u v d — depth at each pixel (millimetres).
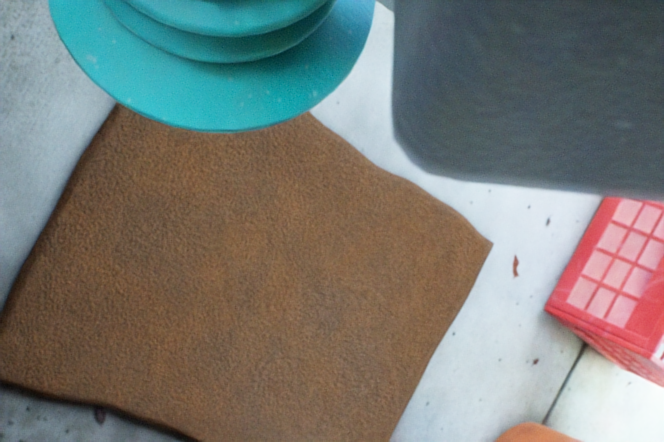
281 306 1727
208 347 1661
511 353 2184
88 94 1394
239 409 1745
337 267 1779
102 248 1477
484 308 2077
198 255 1588
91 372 1533
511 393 2233
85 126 1407
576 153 52
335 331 1828
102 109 1414
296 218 1685
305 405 1841
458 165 53
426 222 1873
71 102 1383
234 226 1612
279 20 110
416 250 1887
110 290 1511
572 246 2192
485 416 2202
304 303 1759
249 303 1681
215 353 1674
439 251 1925
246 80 120
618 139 50
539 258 2135
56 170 1402
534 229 2092
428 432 2099
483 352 2123
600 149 51
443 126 50
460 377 2104
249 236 1637
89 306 1498
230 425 1741
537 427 2282
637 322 2084
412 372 1988
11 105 1333
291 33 116
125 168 1455
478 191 1948
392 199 1800
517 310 2147
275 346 1751
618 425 2561
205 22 109
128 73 119
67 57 1358
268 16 110
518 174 54
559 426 2395
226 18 109
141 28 114
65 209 1418
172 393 1642
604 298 2311
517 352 2197
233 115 120
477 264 2001
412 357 1973
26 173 1377
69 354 1501
